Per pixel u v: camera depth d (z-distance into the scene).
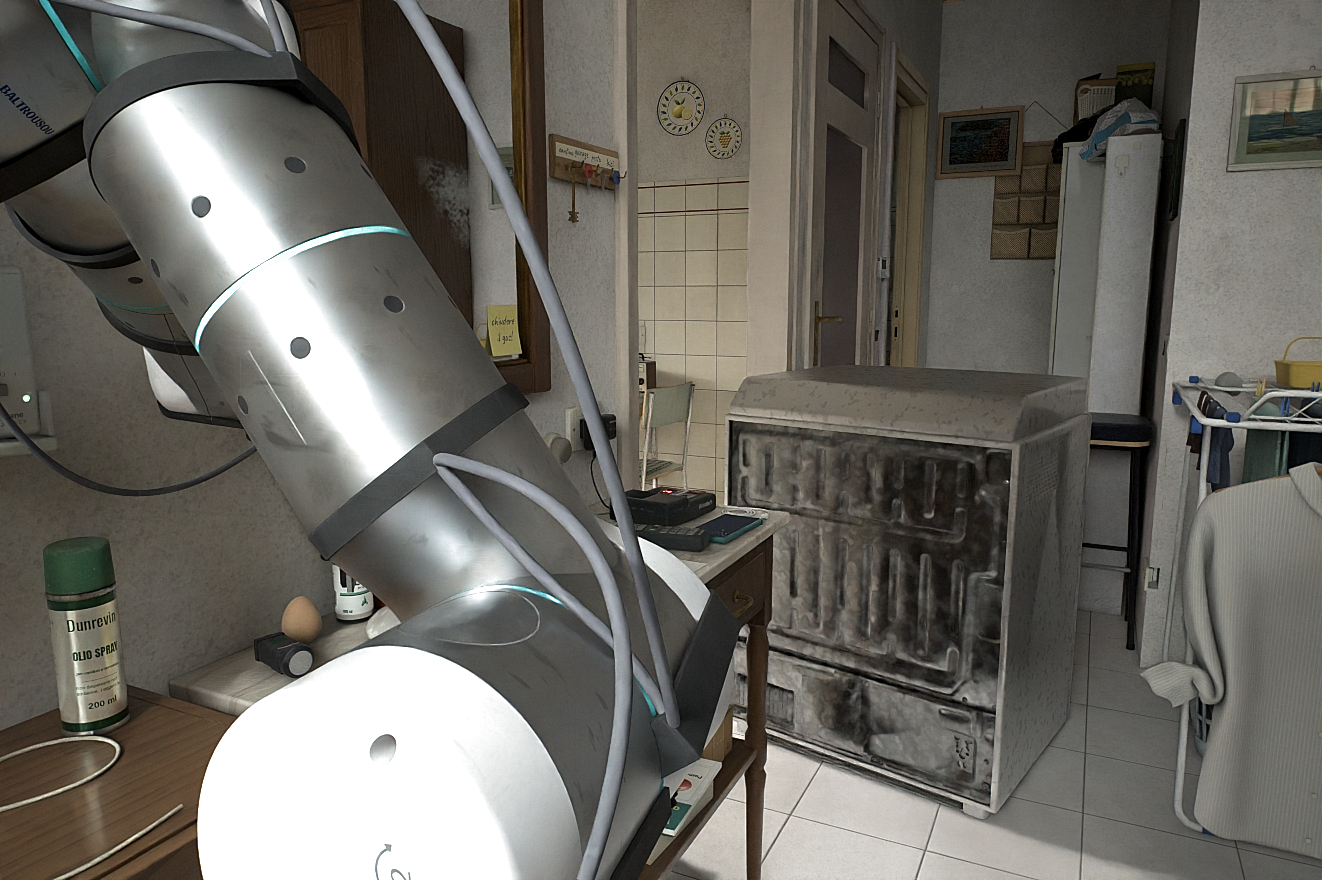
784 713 2.339
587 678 0.300
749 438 2.290
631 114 1.695
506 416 0.363
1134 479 2.952
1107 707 2.593
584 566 0.360
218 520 0.963
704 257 3.897
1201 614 1.739
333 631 1.046
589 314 1.630
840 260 3.183
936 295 4.797
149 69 0.355
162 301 0.581
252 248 0.346
